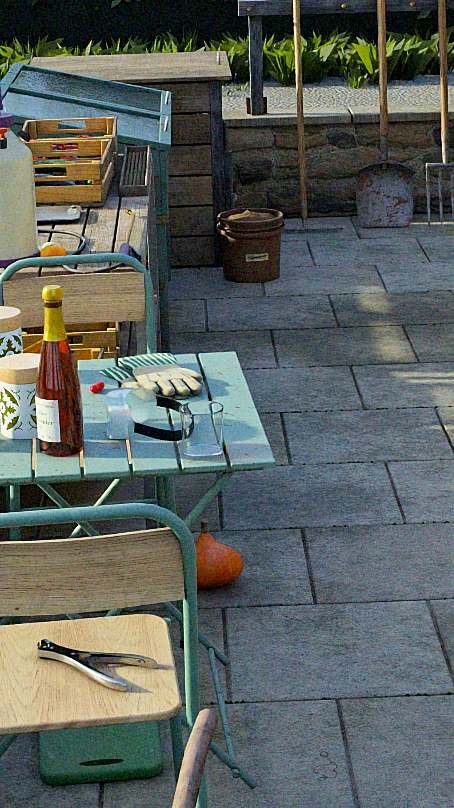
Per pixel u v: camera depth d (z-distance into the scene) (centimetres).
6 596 262.2
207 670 389.5
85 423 333.3
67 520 258.6
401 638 402.2
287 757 352.1
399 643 399.7
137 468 308.9
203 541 429.2
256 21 811.3
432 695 376.7
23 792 342.0
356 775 344.6
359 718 366.7
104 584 263.1
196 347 632.7
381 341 633.5
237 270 718.7
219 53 762.3
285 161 829.7
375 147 829.0
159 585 265.5
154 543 263.2
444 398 568.8
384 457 517.6
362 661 391.7
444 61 804.8
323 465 512.4
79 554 260.8
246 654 396.6
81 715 277.3
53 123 568.7
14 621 393.1
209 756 353.4
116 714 277.3
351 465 511.8
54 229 464.9
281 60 1264.1
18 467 311.1
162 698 282.0
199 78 720.5
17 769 350.5
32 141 531.2
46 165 490.7
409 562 443.5
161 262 602.1
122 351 525.3
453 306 676.4
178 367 358.6
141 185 507.6
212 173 734.1
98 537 260.8
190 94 723.7
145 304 418.4
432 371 597.0
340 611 416.9
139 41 1375.2
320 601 422.8
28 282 413.8
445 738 357.5
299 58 801.9
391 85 1259.2
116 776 344.2
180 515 478.3
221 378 358.0
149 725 360.5
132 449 318.5
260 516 476.1
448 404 562.9
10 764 352.4
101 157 538.4
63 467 310.5
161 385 347.2
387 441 530.8
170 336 647.3
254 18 810.9
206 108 725.7
